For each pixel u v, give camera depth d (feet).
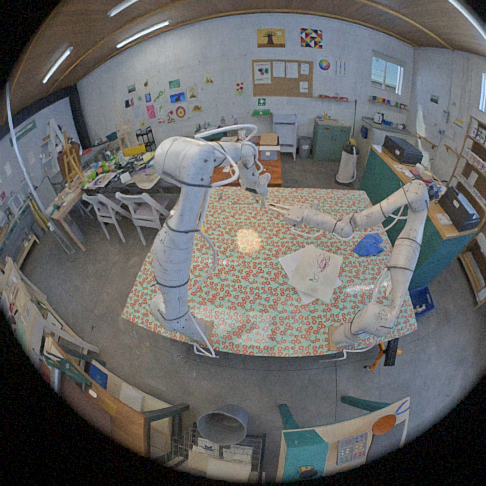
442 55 3.837
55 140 7.275
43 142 5.864
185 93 9.878
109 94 9.155
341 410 1.822
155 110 10.507
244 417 1.671
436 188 3.298
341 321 1.997
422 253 3.084
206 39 7.589
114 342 2.962
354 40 6.951
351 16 5.171
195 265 2.825
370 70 8.031
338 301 2.253
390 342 2.648
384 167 5.111
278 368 3.140
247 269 2.788
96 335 2.870
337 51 7.678
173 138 0.969
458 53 2.505
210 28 7.105
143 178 5.257
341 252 2.951
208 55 8.308
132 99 9.690
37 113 4.234
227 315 2.173
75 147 5.340
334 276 2.593
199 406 2.071
